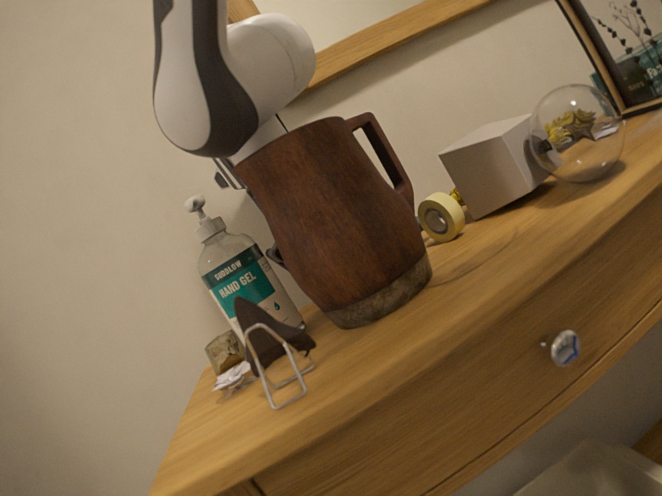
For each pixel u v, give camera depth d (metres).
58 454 0.585
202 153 0.362
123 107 0.591
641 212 0.342
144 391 0.605
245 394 0.386
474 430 0.323
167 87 0.326
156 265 0.604
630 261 0.341
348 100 0.637
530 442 0.697
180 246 0.609
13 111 0.565
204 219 0.463
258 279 0.449
